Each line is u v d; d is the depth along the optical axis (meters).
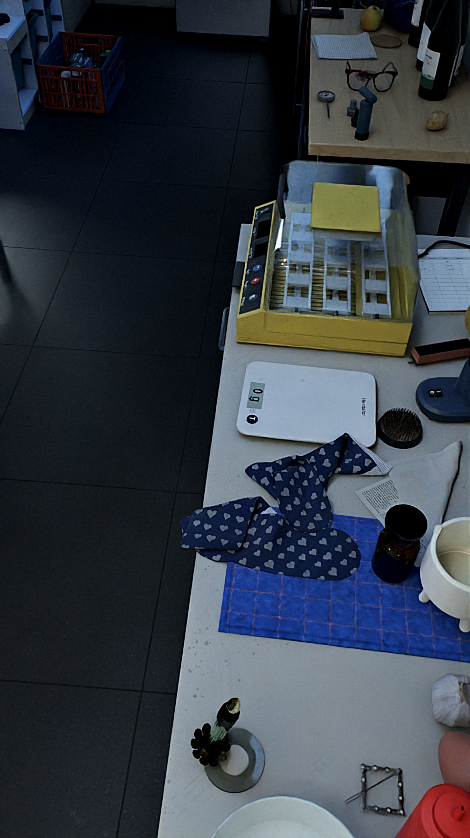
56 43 3.964
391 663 0.874
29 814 1.542
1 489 2.128
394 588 0.940
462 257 1.466
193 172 3.467
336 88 1.991
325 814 0.708
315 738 0.811
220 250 3.020
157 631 1.832
